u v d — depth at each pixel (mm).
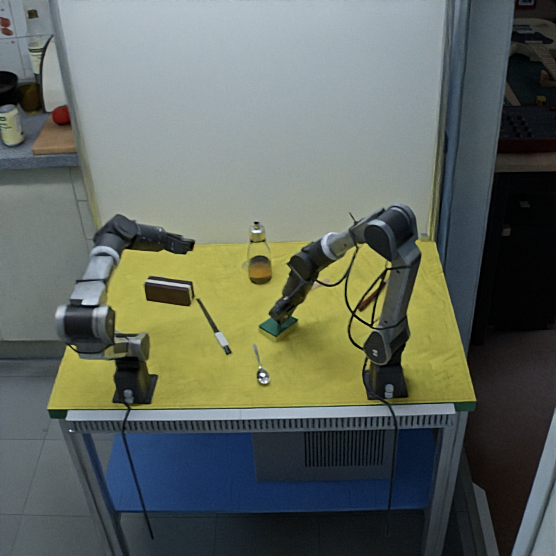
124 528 2182
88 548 2128
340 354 1739
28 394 2642
